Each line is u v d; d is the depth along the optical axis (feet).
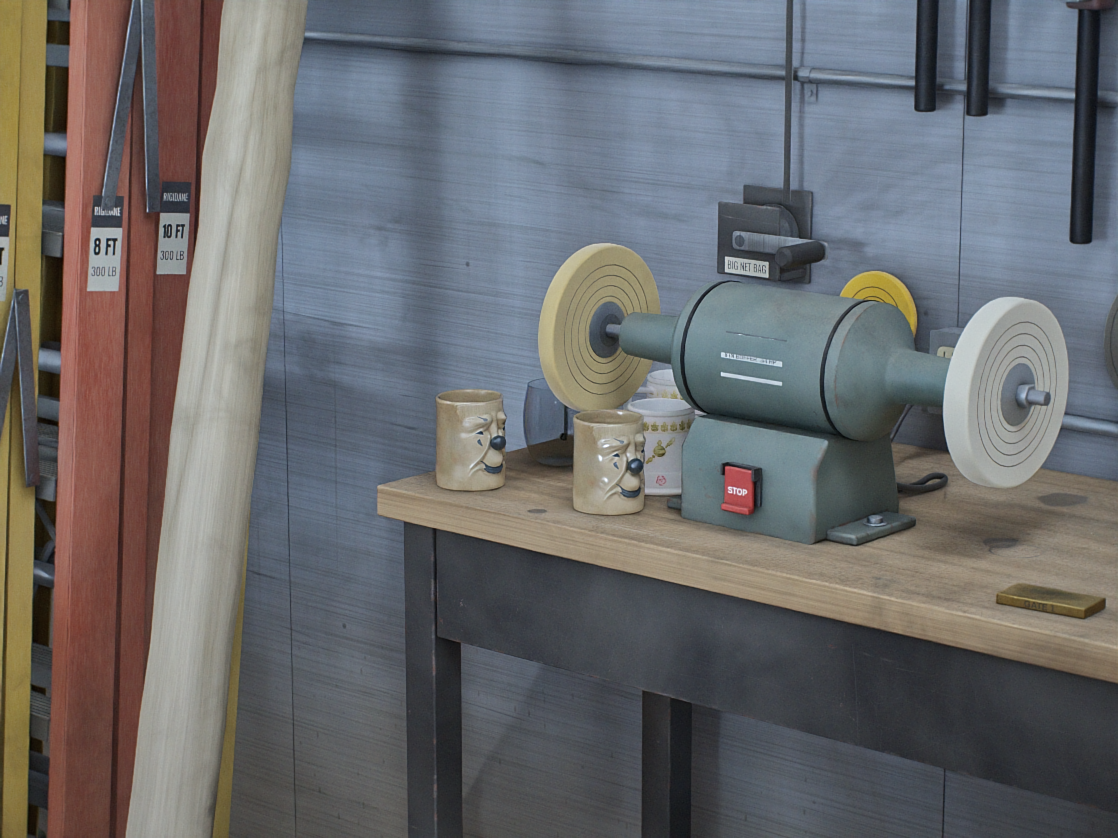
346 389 14.125
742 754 12.825
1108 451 11.307
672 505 10.856
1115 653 9.125
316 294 14.153
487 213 13.300
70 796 11.766
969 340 9.779
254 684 14.957
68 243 11.589
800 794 12.642
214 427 11.081
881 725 9.934
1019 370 9.952
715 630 10.361
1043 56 11.202
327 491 14.339
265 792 15.044
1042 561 10.123
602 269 11.113
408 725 11.496
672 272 12.625
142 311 11.863
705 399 10.656
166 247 12.002
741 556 10.195
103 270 11.639
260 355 11.190
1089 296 11.246
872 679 9.926
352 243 13.925
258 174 11.185
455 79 13.292
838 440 10.369
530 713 13.660
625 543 10.429
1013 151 11.365
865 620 9.763
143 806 10.968
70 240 11.580
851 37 11.786
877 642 9.885
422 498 11.085
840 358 10.175
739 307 10.534
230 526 11.094
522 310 13.257
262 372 11.216
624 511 10.765
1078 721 9.394
